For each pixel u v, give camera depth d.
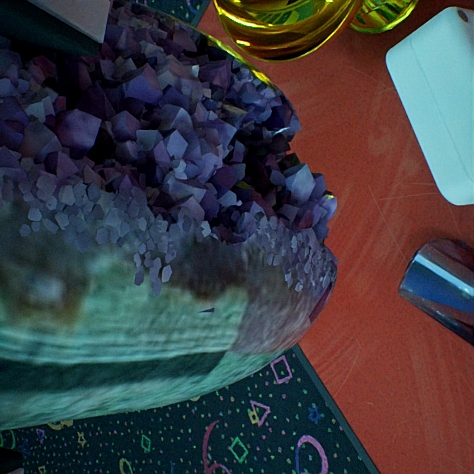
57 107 0.098
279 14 0.341
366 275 0.375
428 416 0.357
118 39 0.125
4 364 0.091
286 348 0.161
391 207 0.360
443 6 0.330
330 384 0.399
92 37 0.094
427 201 0.345
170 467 1.762
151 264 0.103
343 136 0.376
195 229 0.111
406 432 0.367
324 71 0.381
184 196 0.114
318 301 0.154
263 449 1.526
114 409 0.125
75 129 0.098
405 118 0.349
